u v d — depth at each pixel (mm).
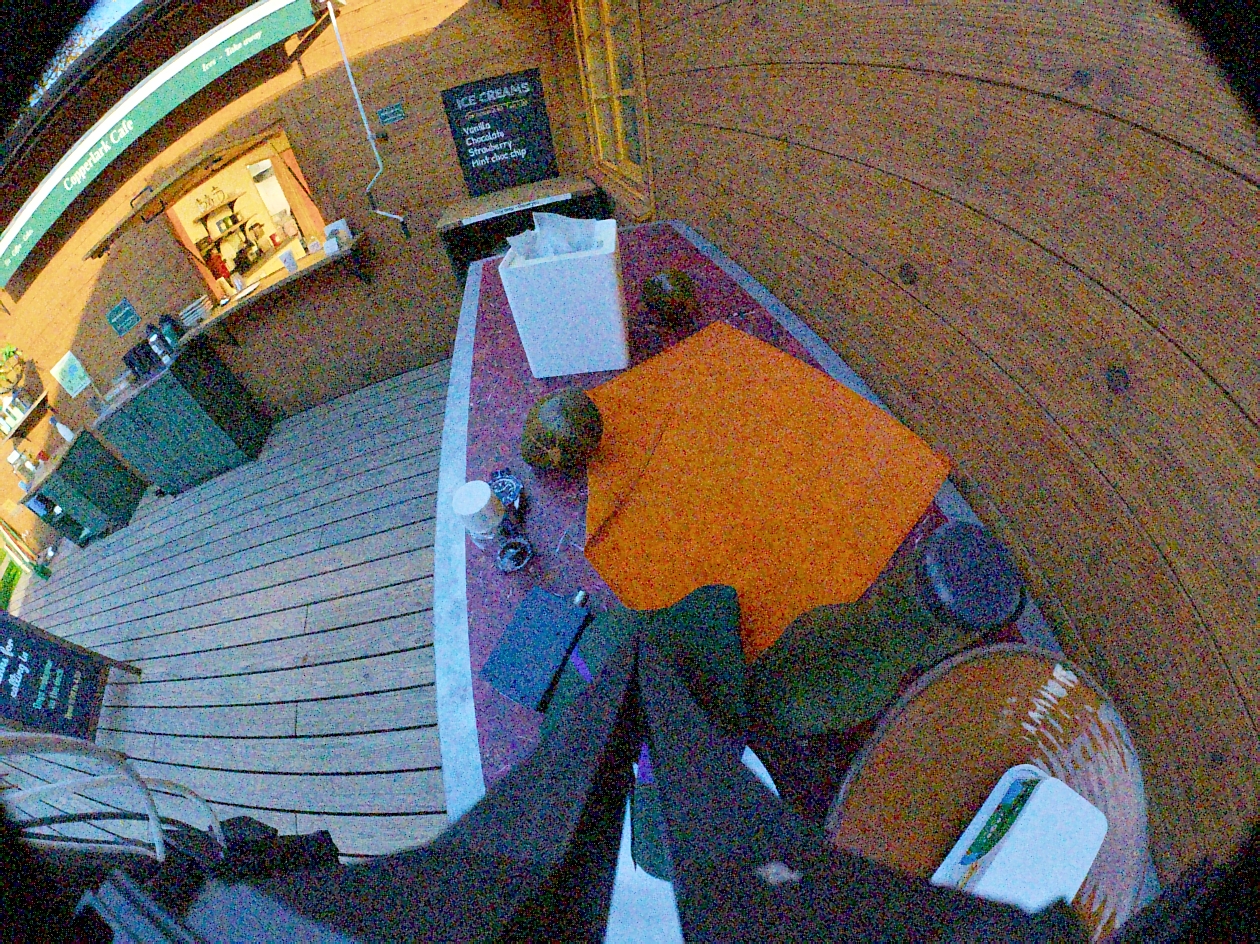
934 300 314
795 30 297
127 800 695
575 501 379
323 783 962
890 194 311
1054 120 127
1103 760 128
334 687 1196
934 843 160
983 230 231
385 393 2330
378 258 1851
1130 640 162
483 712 263
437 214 1789
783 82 368
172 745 940
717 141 589
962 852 142
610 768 53
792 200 470
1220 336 79
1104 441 180
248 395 2092
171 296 1399
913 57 199
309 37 861
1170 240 92
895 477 356
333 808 909
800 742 231
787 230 511
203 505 1904
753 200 567
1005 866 108
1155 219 96
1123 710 158
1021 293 220
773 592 301
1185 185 68
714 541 336
